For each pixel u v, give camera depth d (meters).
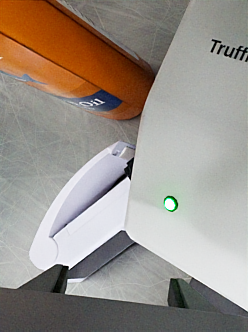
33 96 0.373
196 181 0.180
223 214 0.176
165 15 0.320
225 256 0.180
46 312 0.070
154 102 0.187
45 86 0.260
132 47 0.330
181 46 0.185
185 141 0.179
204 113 0.174
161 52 0.316
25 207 0.356
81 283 0.317
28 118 0.372
